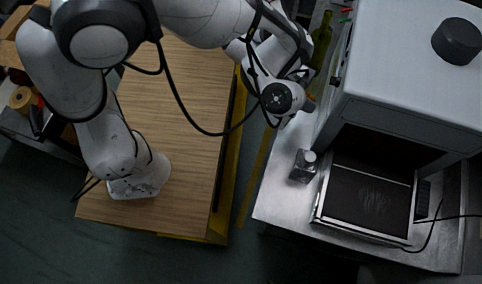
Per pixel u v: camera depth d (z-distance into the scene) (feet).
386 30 2.165
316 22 3.961
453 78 1.967
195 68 3.537
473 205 2.430
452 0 2.335
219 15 1.339
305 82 2.396
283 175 3.044
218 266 5.213
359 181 2.697
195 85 3.430
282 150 3.164
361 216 2.560
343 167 2.759
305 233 2.792
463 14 2.259
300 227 2.817
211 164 3.005
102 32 0.957
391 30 2.165
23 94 3.368
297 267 5.172
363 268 4.635
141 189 2.777
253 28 1.523
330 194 2.653
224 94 3.367
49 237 5.456
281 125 2.394
